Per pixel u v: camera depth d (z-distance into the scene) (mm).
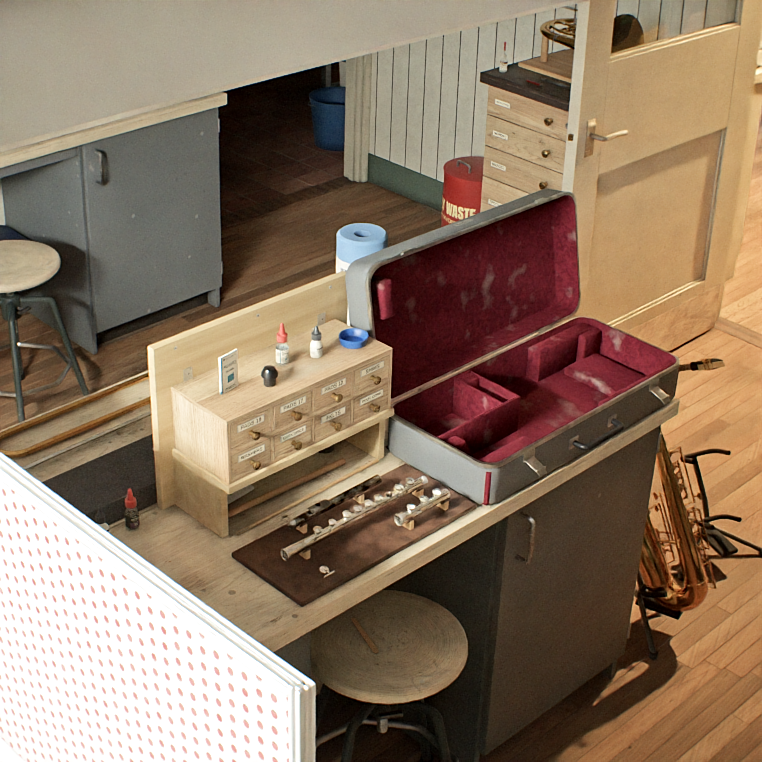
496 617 3055
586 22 4086
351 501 2792
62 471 2867
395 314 3000
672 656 3725
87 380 4886
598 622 3410
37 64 532
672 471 3613
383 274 2948
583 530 3172
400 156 6345
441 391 3041
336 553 2643
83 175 4711
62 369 4947
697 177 4886
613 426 3032
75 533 1851
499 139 5229
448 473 2841
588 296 4669
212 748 1827
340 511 2761
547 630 3236
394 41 624
